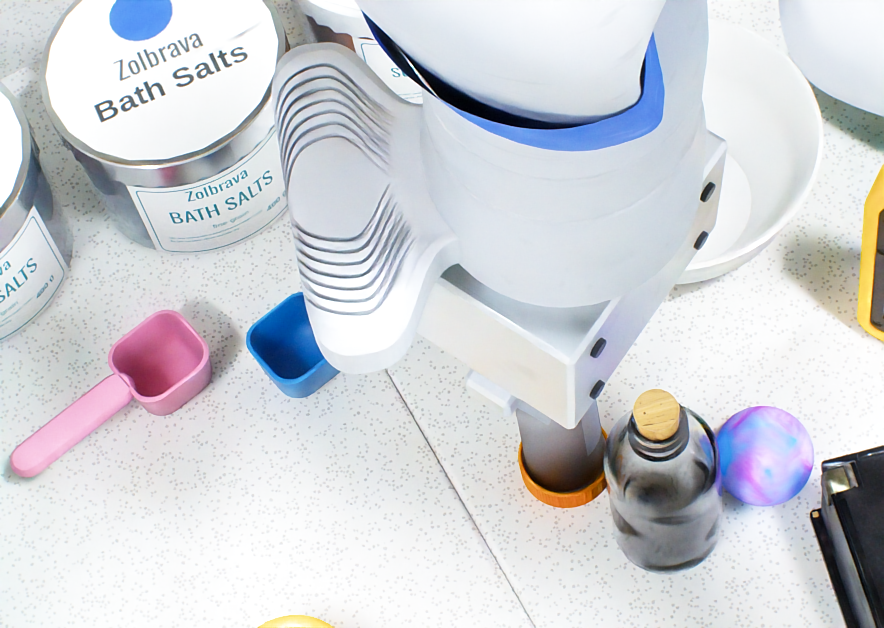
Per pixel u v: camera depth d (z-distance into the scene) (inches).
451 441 34.07
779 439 31.92
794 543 32.65
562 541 33.11
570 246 22.76
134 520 34.12
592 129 19.37
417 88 36.11
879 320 33.41
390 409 34.44
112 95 34.25
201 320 35.57
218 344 35.33
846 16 16.15
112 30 34.81
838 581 32.06
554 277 23.39
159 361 35.22
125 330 35.65
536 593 32.79
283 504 33.93
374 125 24.15
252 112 33.80
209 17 34.70
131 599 33.53
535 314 24.71
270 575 33.43
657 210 22.79
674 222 23.35
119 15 34.93
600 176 21.38
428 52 18.18
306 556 33.50
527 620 32.64
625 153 21.11
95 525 34.16
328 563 33.40
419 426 34.35
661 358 34.27
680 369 34.15
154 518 34.09
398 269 23.64
